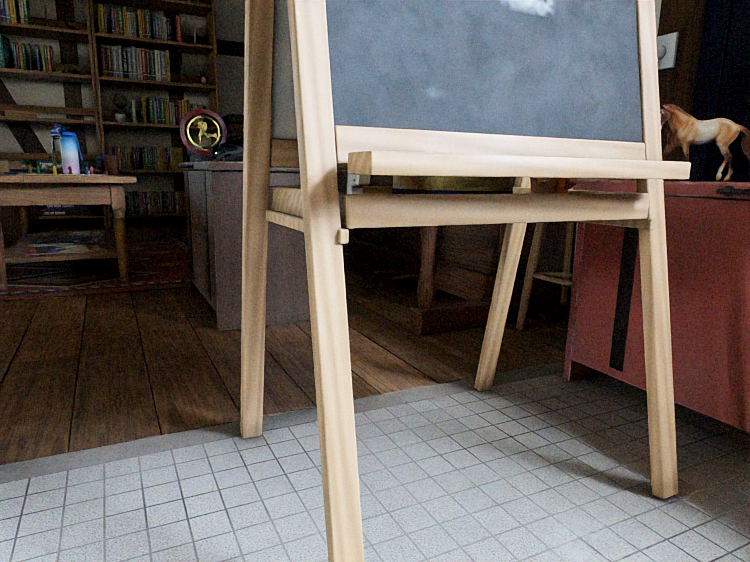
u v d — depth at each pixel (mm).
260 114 735
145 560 638
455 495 777
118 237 2107
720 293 898
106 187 2063
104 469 829
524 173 572
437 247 1984
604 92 721
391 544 672
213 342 1446
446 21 610
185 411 1032
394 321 1680
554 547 672
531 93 665
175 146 4552
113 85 4244
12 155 4043
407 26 588
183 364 1280
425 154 515
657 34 1429
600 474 838
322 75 541
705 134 1097
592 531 703
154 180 4532
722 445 935
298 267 1618
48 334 1491
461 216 610
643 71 748
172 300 1901
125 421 987
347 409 553
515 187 979
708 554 664
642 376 1044
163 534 683
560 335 1562
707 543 684
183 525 701
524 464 863
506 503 760
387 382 1191
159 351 1368
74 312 1722
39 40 4002
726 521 728
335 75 551
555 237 1689
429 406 1072
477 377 1146
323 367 542
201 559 641
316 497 766
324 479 552
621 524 718
